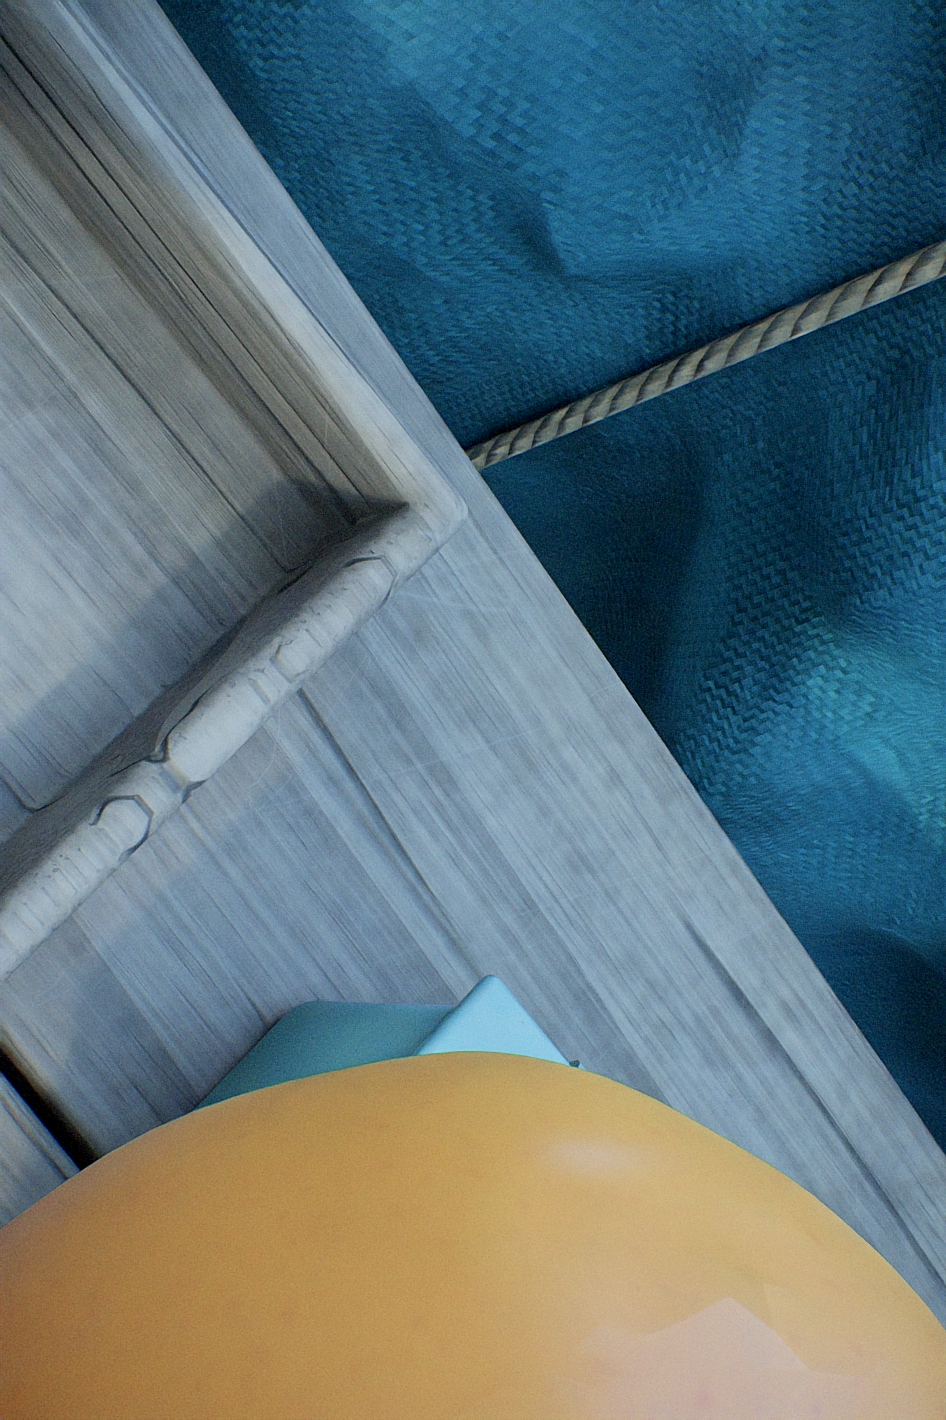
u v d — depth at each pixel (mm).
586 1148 106
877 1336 105
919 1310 112
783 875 686
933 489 517
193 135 379
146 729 342
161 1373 97
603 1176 105
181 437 364
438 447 397
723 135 519
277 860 374
